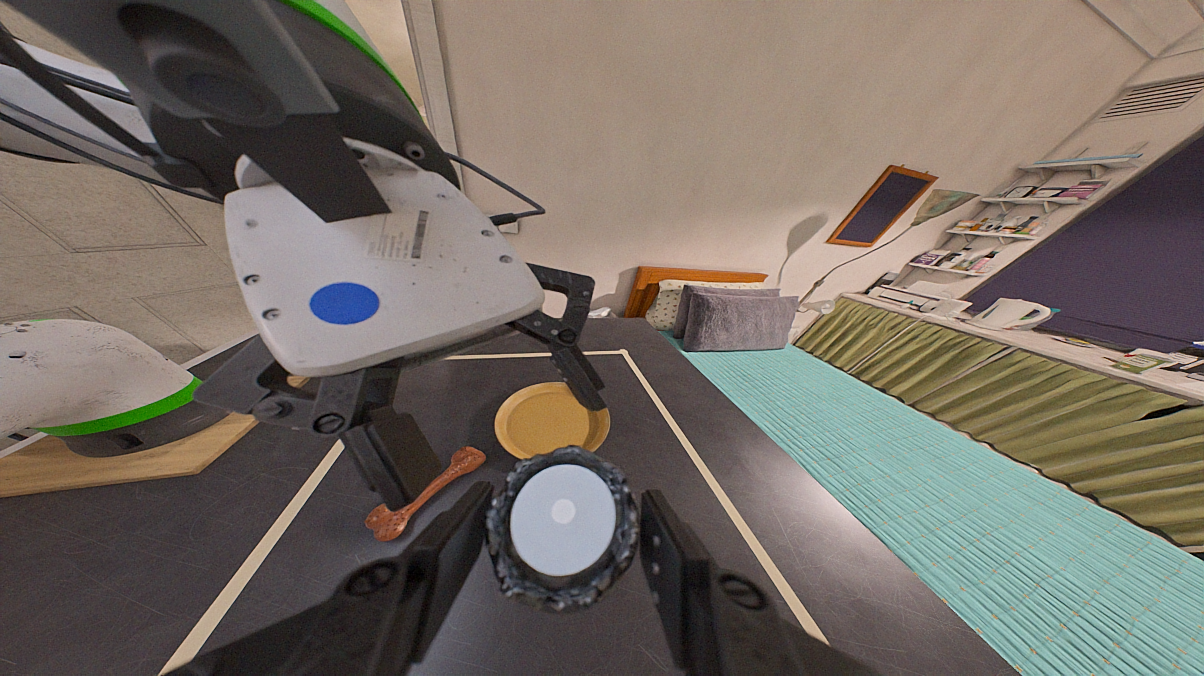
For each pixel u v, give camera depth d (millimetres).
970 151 1419
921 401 1723
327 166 79
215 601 262
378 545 317
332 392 85
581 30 801
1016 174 1612
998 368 1430
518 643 259
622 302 1657
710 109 1020
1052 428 1289
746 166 1211
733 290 1329
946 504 656
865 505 627
